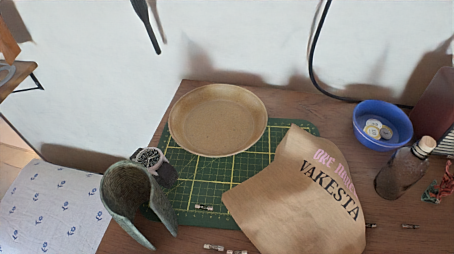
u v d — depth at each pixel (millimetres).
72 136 793
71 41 473
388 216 277
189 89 445
